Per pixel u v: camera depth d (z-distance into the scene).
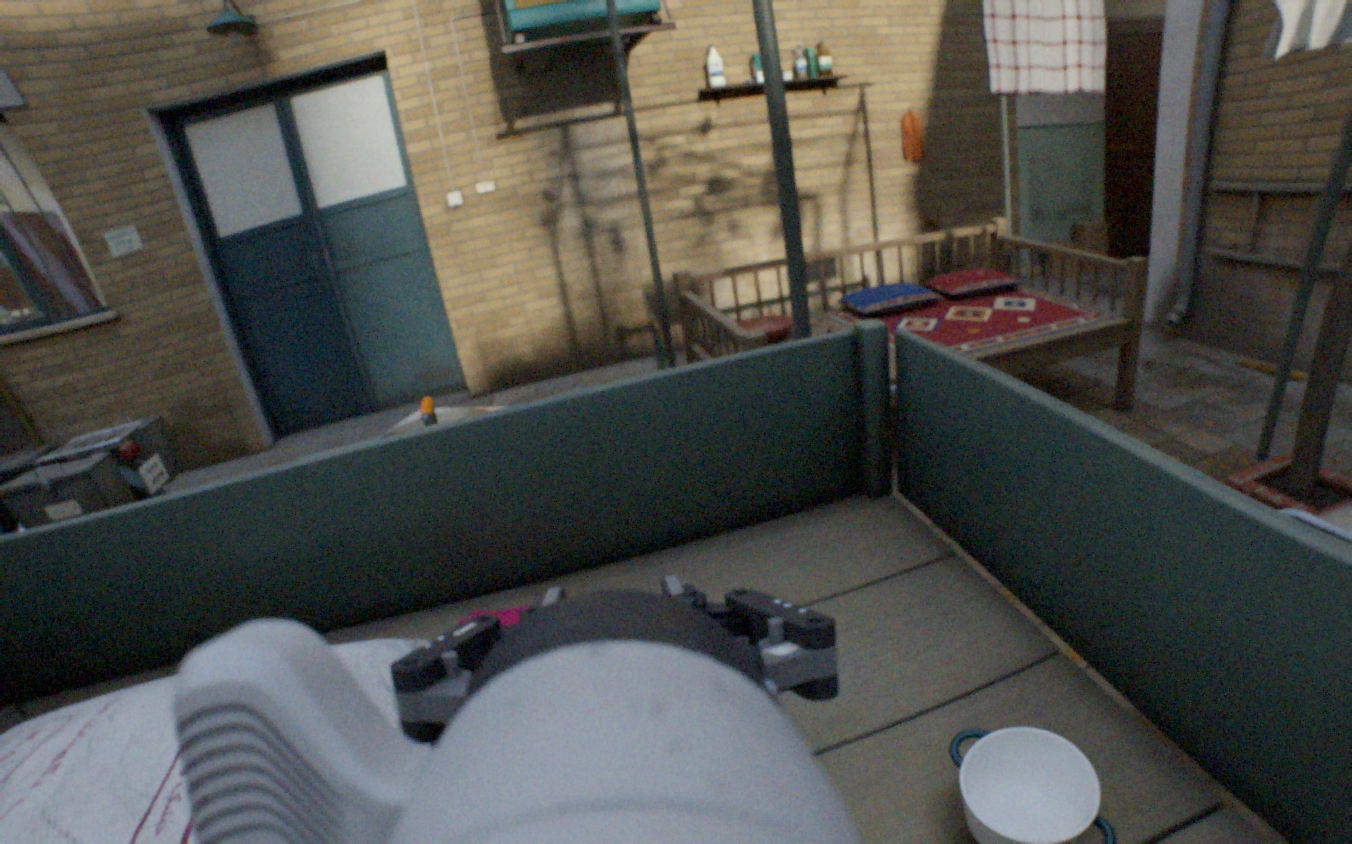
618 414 0.999
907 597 0.906
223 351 3.766
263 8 3.107
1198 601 0.532
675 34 3.750
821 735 0.716
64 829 0.532
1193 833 0.510
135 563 0.883
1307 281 1.880
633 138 2.782
